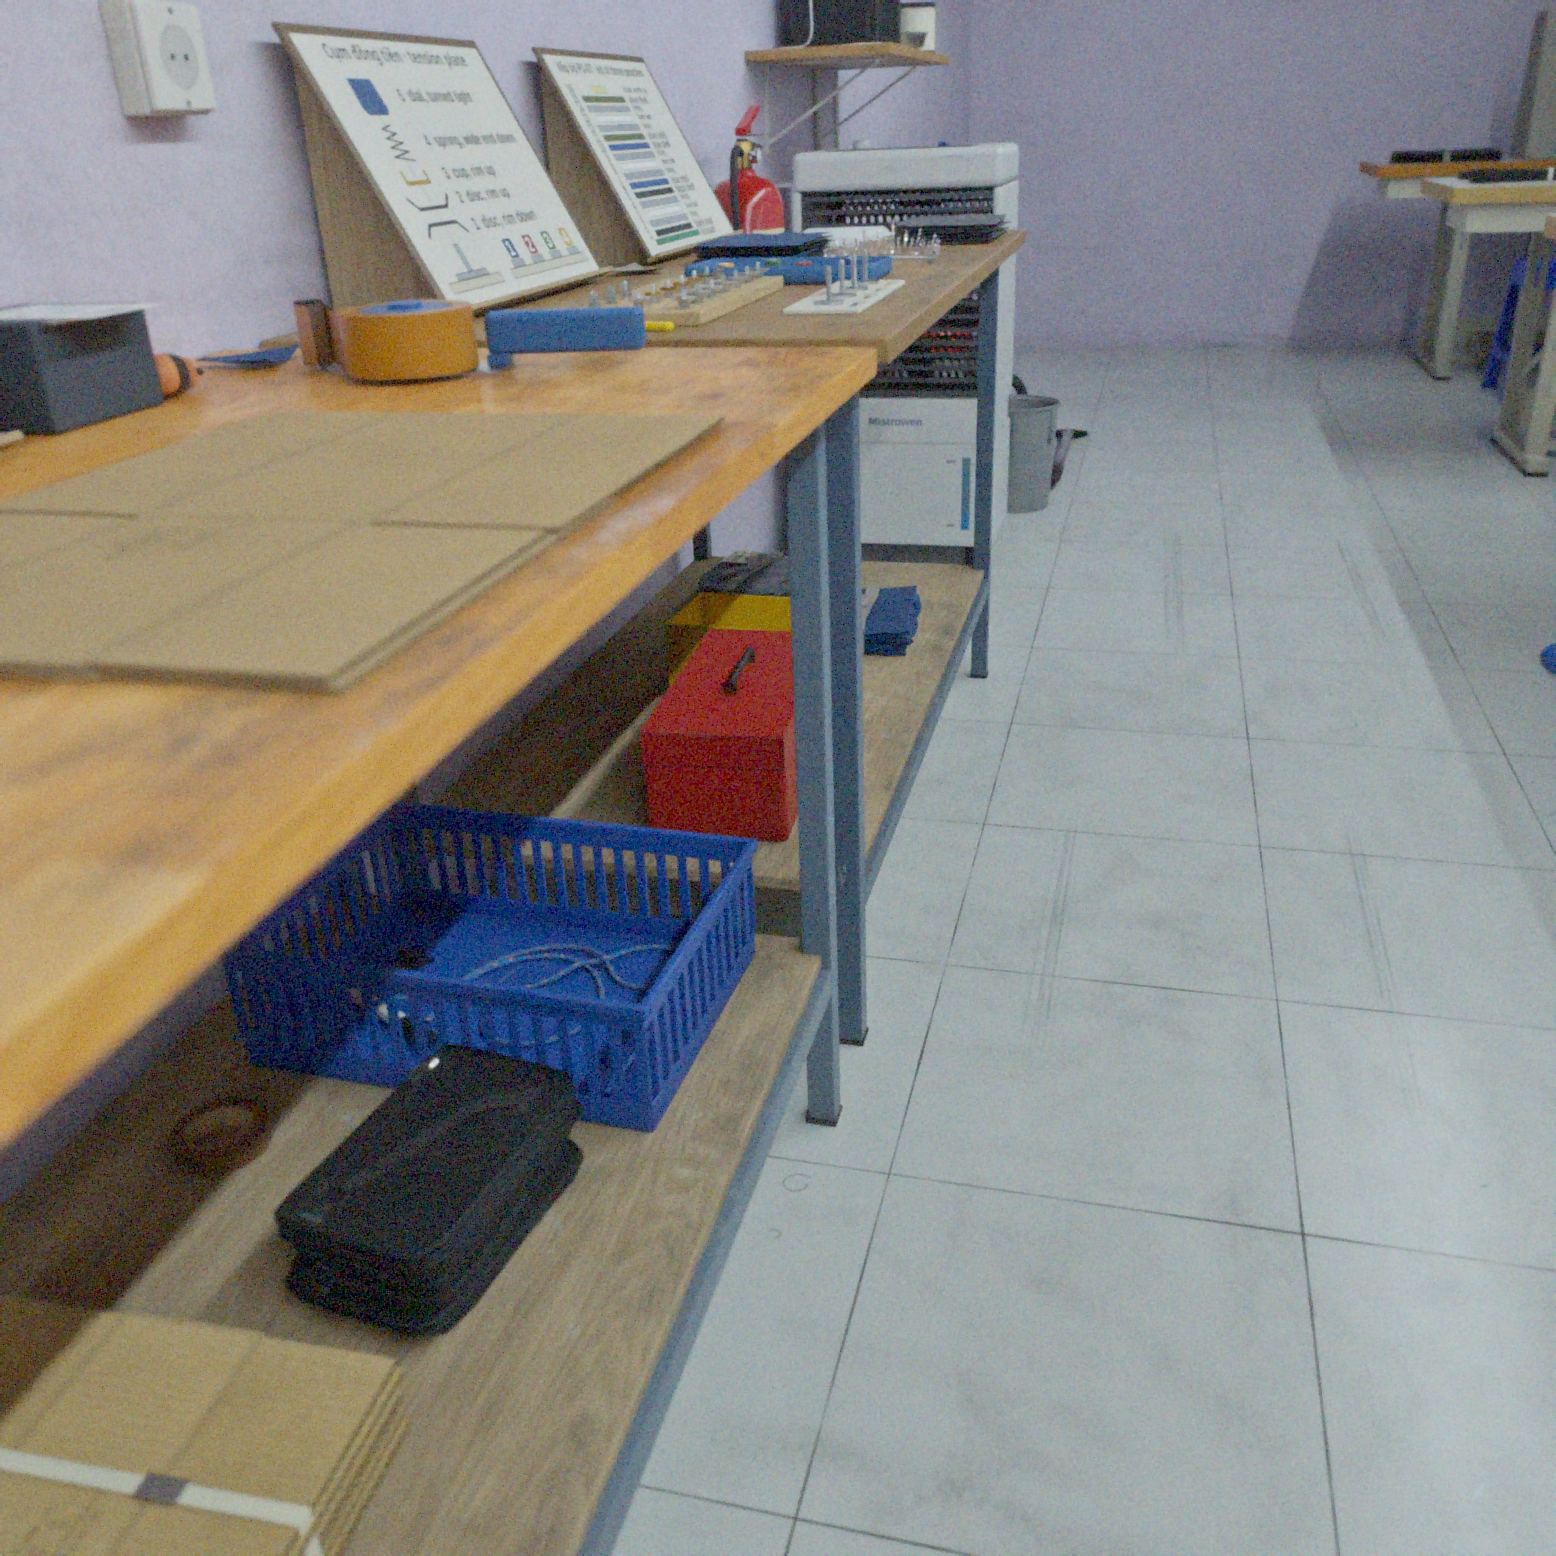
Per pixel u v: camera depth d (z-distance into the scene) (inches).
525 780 71.51
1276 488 153.70
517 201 66.13
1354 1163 55.55
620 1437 35.44
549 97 77.55
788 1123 59.15
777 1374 47.28
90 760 17.51
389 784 18.07
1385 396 198.89
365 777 17.49
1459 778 86.54
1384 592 119.79
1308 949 69.73
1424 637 109.41
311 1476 31.52
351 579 23.32
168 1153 45.97
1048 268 247.72
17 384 37.65
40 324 37.15
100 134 46.59
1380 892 74.47
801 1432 45.14
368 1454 33.40
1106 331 249.69
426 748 18.95
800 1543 41.61
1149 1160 56.18
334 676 19.28
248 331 54.92
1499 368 199.52
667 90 97.87
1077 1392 46.13
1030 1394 46.13
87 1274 41.14
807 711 50.91
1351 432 178.17
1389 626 112.01
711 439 34.10
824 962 55.42
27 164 43.71
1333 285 237.36
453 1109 42.58
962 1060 62.63
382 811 57.13
